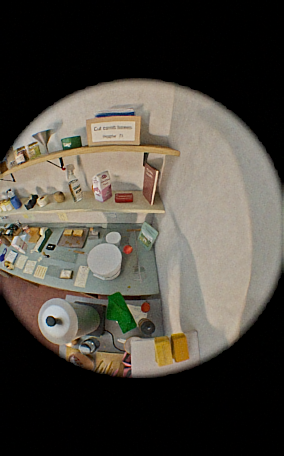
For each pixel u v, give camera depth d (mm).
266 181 85
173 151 358
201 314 219
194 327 231
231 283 152
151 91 282
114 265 564
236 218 156
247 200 128
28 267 637
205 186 246
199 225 283
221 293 172
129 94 296
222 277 180
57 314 232
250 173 112
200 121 202
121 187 722
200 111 183
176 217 452
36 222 929
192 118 233
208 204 240
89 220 949
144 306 521
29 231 876
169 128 438
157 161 589
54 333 186
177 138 374
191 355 157
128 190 742
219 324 147
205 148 218
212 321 171
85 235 926
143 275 716
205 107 157
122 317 514
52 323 191
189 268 325
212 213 226
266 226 95
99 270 536
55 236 894
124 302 582
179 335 198
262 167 86
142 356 168
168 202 553
